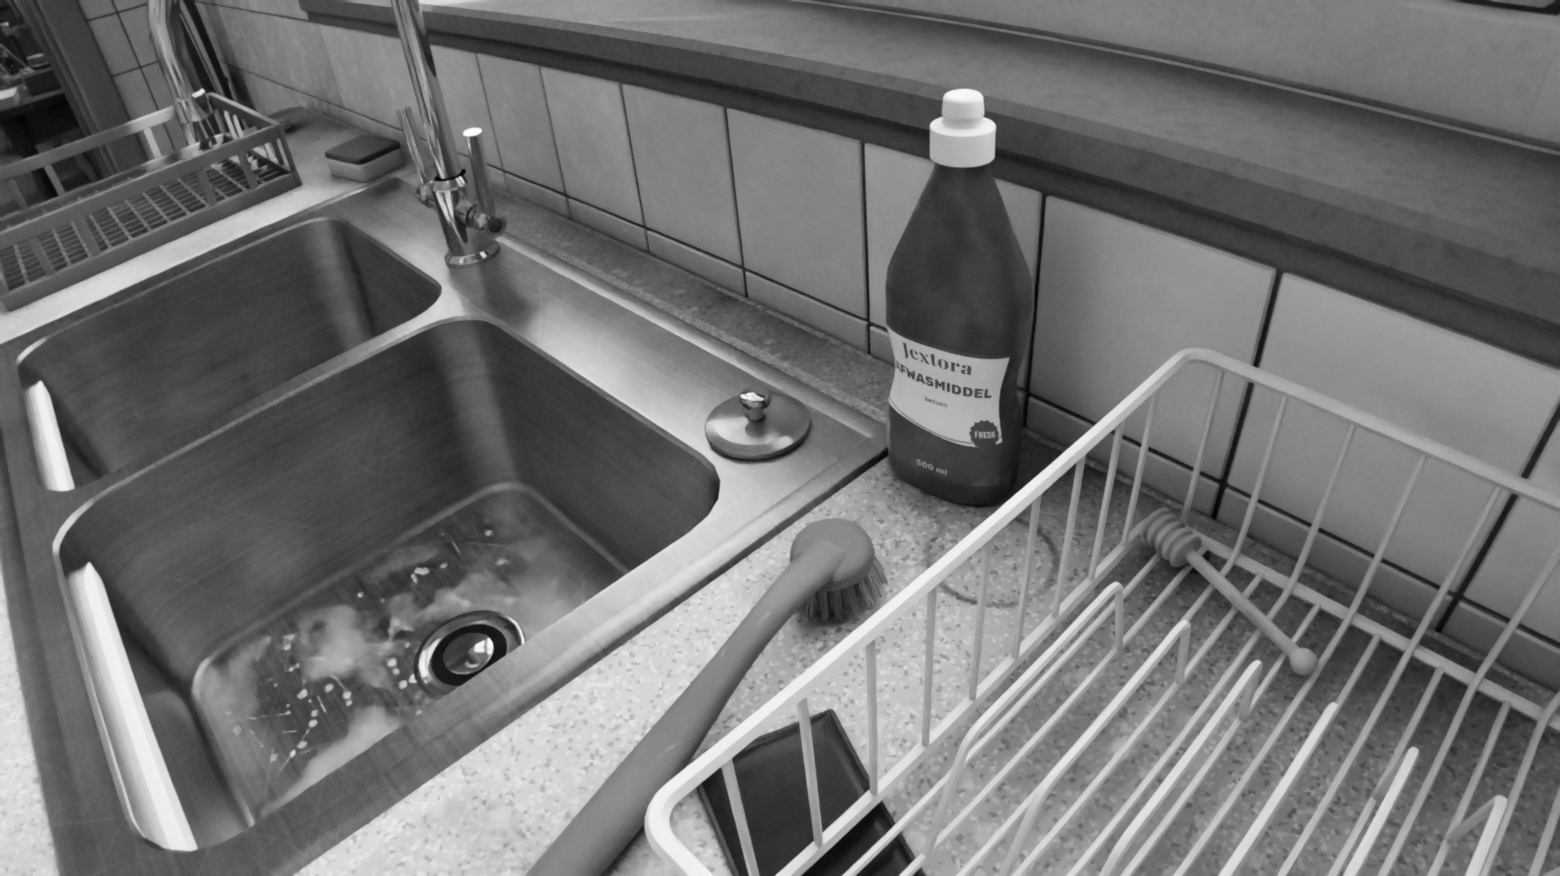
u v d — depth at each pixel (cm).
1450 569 35.7
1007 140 46.5
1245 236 40.5
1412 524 40.1
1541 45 36.5
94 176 373.1
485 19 80.5
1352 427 36.3
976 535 32.2
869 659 30.4
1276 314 40.7
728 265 72.8
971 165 40.3
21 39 375.4
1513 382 33.7
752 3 70.0
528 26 75.5
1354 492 41.8
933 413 48.7
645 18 69.1
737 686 40.0
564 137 81.9
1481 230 31.9
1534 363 32.8
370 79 112.7
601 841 35.2
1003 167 49.0
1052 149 44.7
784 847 35.7
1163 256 43.9
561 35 72.4
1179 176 40.3
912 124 50.6
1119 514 49.9
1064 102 45.2
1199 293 43.4
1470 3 38.2
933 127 40.5
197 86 59.3
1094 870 34.1
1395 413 38.4
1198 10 47.9
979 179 41.0
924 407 48.9
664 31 64.6
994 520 32.8
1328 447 41.9
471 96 92.3
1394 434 34.8
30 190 450.0
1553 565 32.0
